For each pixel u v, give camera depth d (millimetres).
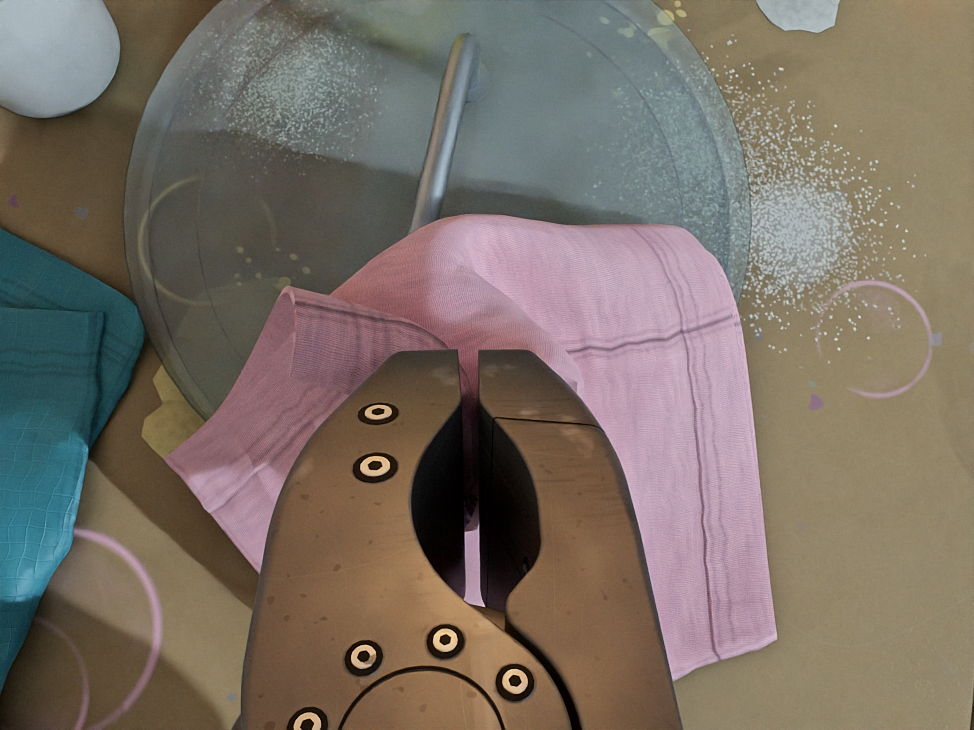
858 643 294
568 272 257
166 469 296
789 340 311
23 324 297
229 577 291
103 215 310
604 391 276
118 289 306
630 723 112
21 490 281
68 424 291
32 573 276
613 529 138
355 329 205
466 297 225
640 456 282
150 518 293
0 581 271
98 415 296
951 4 335
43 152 313
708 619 289
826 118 326
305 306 201
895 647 295
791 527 300
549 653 120
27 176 311
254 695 115
